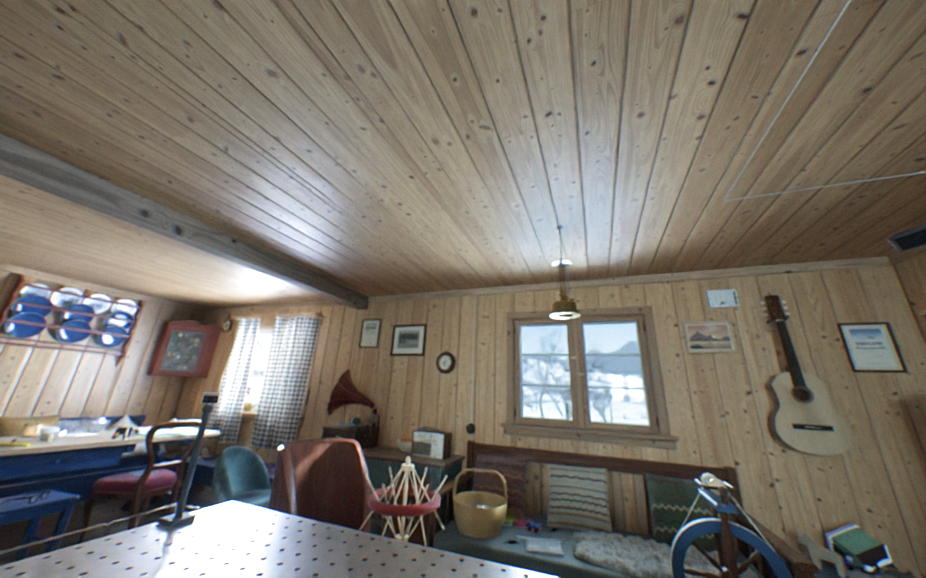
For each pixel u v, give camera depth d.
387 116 1.227
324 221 2.025
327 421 3.347
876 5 0.824
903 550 1.752
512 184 1.589
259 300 4.011
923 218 1.710
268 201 1.832
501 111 1.182
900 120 1.144
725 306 2.373
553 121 1.215
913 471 1.824
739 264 2.369
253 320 4.032
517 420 2.674
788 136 1.236
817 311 2.192
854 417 1.974
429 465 2.360
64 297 3.392
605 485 2.188
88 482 2.687
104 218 2.116
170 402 4.191
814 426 1.916
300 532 0.873
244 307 4.356
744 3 0.833
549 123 1.225
